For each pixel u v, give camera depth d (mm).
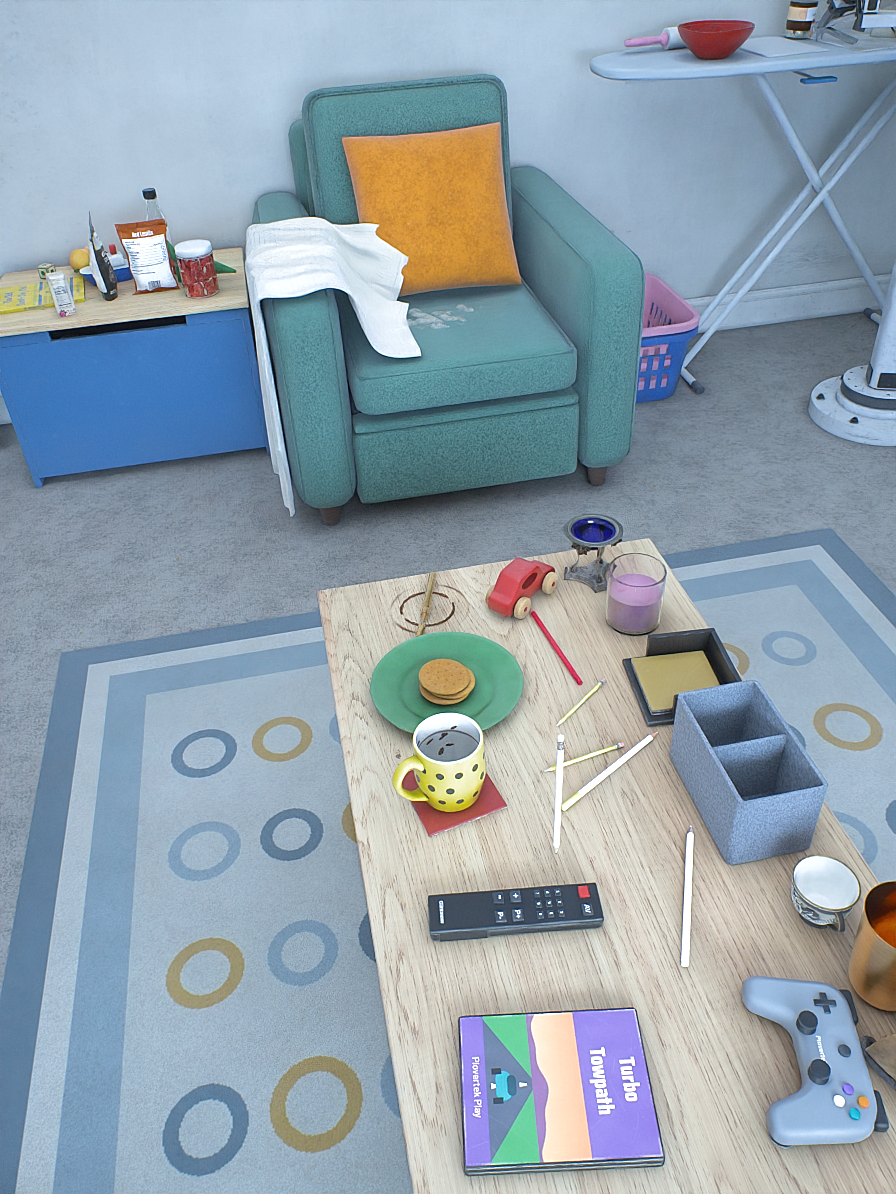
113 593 2242
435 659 1314
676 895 1011
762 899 1003
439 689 1230
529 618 1384
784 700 1855
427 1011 923
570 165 2851
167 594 2229
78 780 1776
